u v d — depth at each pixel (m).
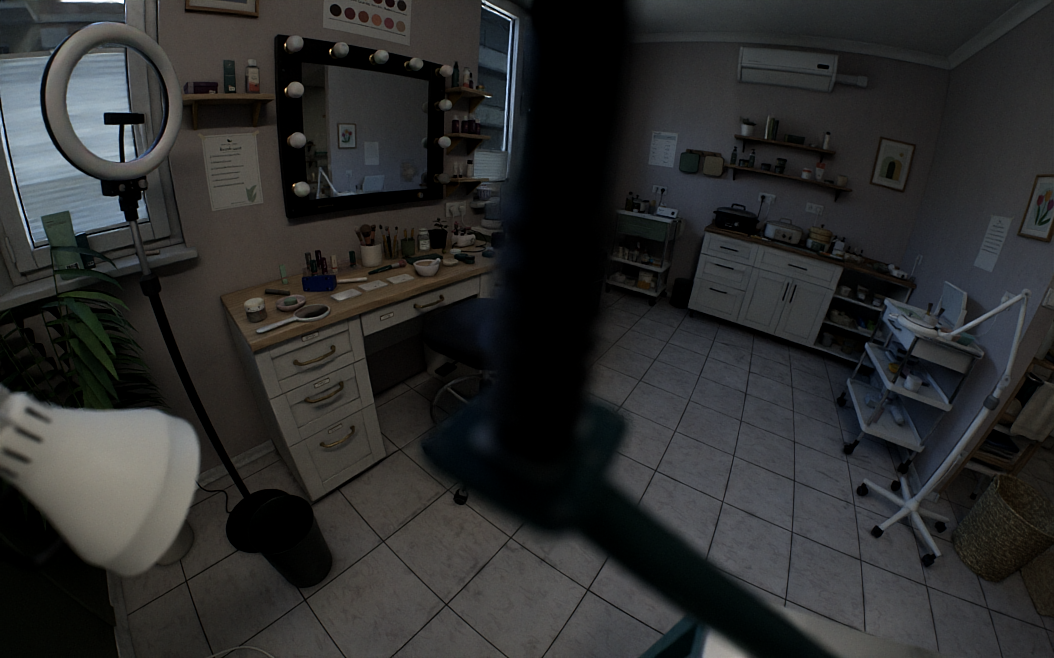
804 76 2.022
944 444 1.079
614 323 2.853
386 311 1.164
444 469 0.103
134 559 0.173
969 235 1.222
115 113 0.445
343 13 1.041
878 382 2.009
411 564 1.006
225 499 1.082
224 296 1.049
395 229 1.467
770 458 1.485
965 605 0.624
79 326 0.497
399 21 1.230
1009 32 0.759
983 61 1.020
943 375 1.252
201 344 1.038
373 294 1.139
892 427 1.371
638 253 3.422
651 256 3.538
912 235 1.950
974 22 0.915
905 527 1.001
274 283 1.186
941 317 1.338
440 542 1.096
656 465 1.477
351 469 1.220
